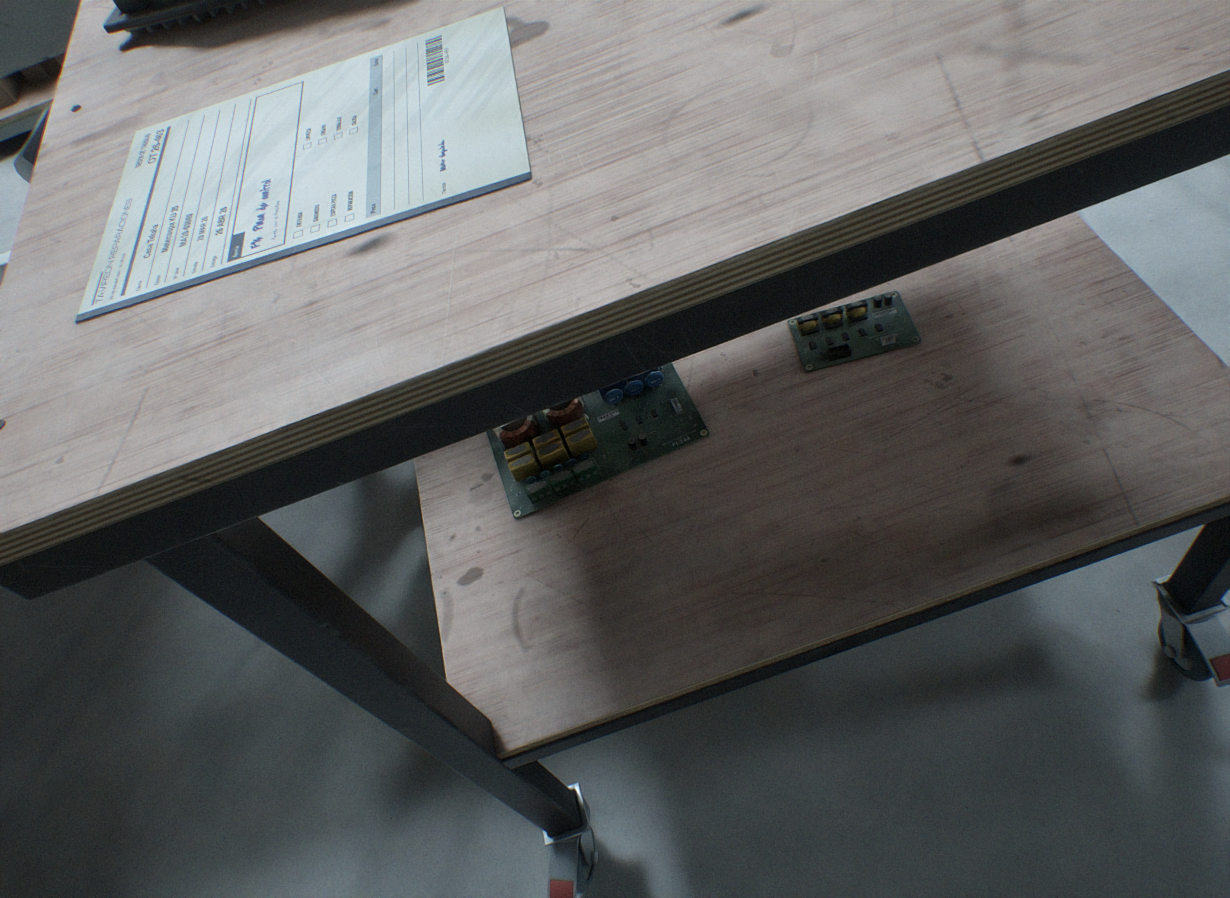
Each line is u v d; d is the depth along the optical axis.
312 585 0.459
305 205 0.376
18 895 1.101
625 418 0.828
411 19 0.453
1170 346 0.731
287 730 1.139
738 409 0.805
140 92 0.484
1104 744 0.895
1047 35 0.319
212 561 0.392
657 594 0.719
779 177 0.312
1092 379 0.732
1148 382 0.717
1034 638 0.972
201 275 0.366
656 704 0.679
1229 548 0.742
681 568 0.727
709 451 0.787
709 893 0.908
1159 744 0.883
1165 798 0.855
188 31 0.516
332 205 0.371
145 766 1.162
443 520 0.817
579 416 0.832
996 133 0.297
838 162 0.308
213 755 1.146
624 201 0.326
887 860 0.884
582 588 0.739
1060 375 0.741
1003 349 0.771
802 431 0.774
